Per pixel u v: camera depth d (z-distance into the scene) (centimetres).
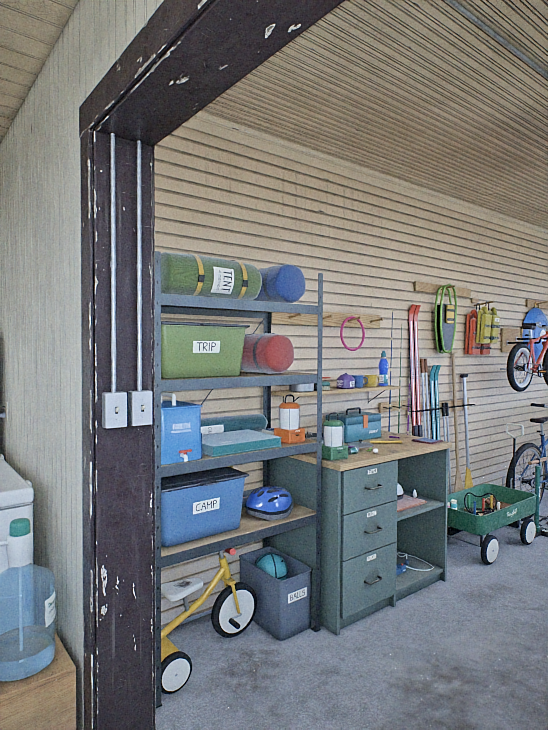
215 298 206.6
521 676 214.3
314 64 208.2
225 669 218.0
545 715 191.6
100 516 163.7
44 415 216.3
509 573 312.8
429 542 309.1
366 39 191.1
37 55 202.2
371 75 216.2
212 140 257.7
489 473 441.8
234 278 216.6
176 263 199.3
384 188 341.7
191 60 120.1
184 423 200.5
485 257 427.2
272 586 242.8
